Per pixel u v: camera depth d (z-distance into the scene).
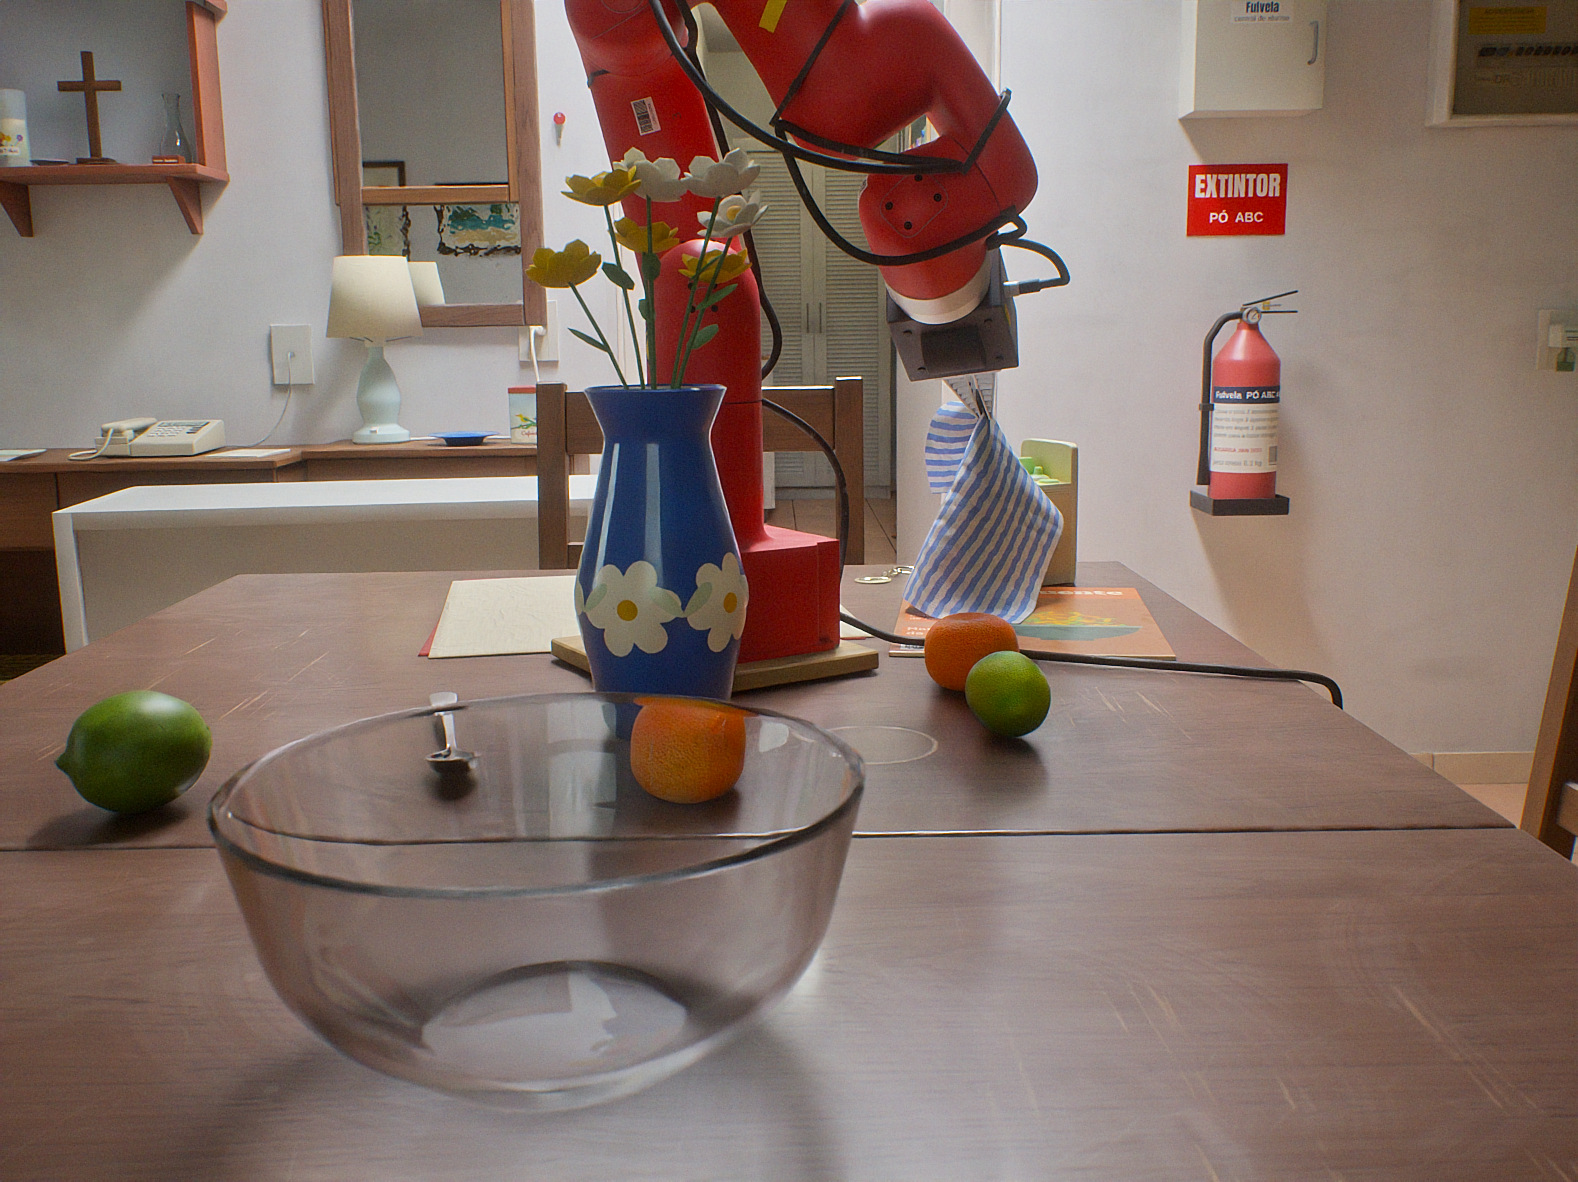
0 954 0.572
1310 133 2.924
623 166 0.790
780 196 8.222
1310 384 3.012
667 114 1.064
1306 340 2.996
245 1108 0.455
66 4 2.820
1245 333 2.888
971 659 0.932
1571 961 0.545
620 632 0.811
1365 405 3.019
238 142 2.879
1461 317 2.988
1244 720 0.880
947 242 0.972
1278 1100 0.451
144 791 0.718
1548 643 3.109
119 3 2.820
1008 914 0.596
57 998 0.533
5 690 1.003
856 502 1.791
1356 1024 0.498
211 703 0.959
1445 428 3.028
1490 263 2.970
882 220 0.965
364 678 1.022
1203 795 0.742
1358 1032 0.493
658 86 1.050
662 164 0.787
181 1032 0.506
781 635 1.000
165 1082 0.472
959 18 3.811
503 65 2.836
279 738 0.873
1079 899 0.610
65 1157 0.430
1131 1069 0.471
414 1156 0.427
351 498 2.126
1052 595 1.272
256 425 2.976
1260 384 2.864
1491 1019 0.501
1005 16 2.938
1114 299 2.980
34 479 2.655
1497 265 2.970
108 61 2.838
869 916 0.596
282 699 0.966
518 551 2.102
